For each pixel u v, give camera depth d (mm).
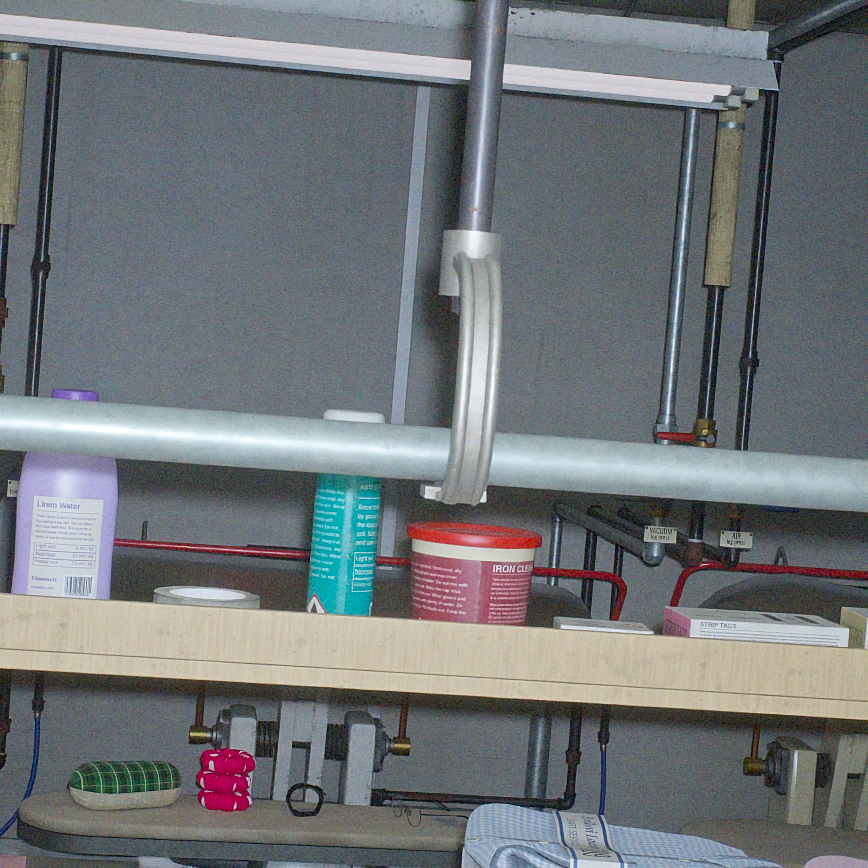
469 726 5120
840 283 5175
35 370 3859
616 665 1998
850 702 2028
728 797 5208
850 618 2168
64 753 5006
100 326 4964
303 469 1305
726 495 1333
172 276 4978
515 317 5082
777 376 5168
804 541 5198
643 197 5104
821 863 2255
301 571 4288
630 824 5182
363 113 5013
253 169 4988
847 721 4730
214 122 4972
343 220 5020
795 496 1336
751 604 4393
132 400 4982
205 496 5015
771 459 1337
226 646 1953
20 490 2024
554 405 5105
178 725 5035
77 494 2018
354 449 1298
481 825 2192
